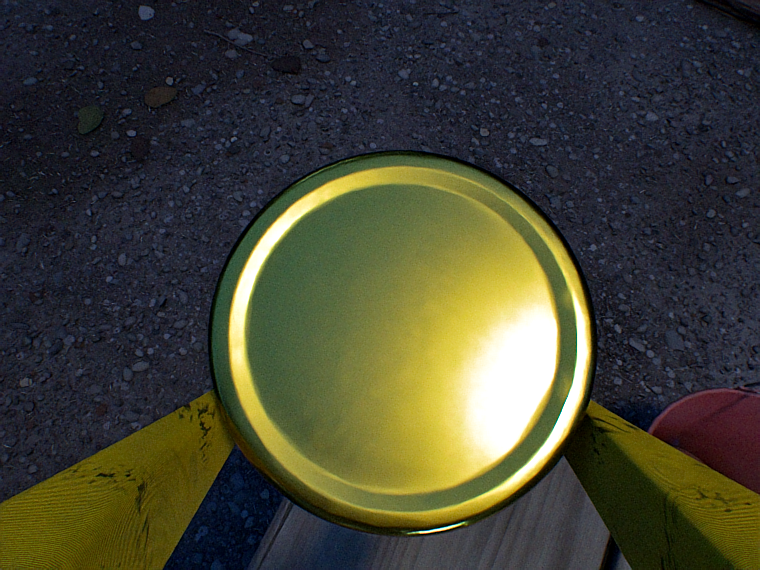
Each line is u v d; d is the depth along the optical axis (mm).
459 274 127
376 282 127
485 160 1301
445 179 131
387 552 300
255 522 995
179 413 122
